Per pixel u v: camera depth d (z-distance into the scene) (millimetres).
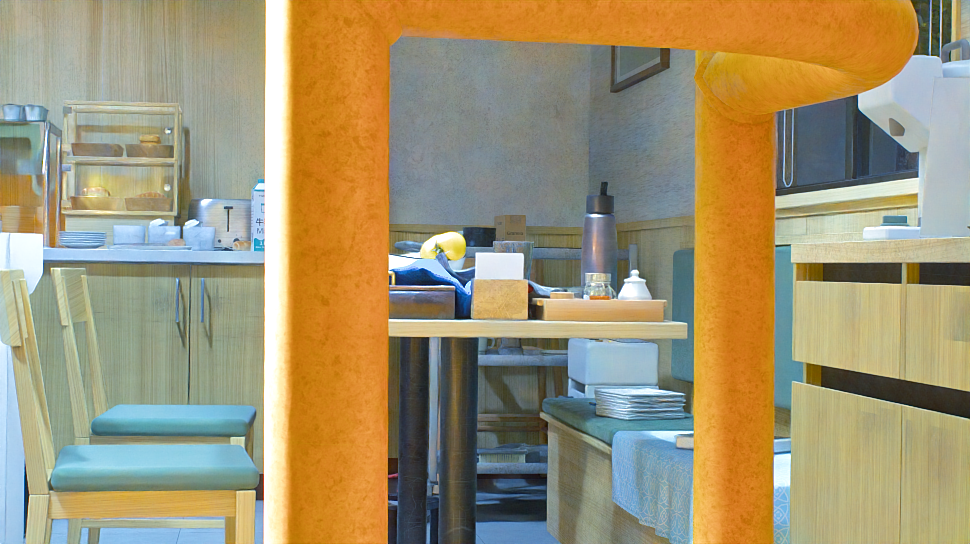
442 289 3206
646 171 5869
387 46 1131
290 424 1104
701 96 1737
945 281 2261
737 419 1715
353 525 1105
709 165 1727
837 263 2681
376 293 1117
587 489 4486
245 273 6023
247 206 6352
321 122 1099
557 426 4794
